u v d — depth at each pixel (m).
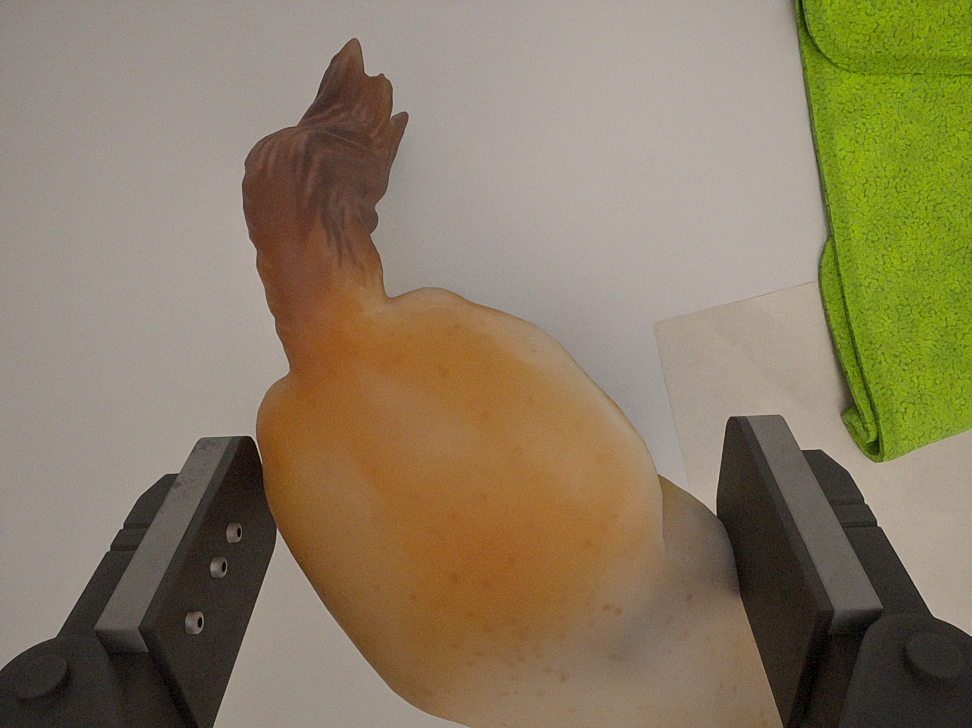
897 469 0.215
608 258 0.210
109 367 0.217
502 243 0.210
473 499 0.090
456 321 0.101
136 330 0.216
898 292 0.203
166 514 0.095
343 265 0.105
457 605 0.090
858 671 0.069
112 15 0.204
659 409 0.215
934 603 0.220
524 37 0.202
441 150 0.207
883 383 0.201
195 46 0.205
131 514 0.102
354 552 0.094
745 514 0.102
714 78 0.203
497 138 0.206
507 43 0.203
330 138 0.132
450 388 0.094
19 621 0.228
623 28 0.202
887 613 0.081
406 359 0.097
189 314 0.215
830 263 0.206
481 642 0.090
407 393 0.095
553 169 0.207
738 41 0.201
